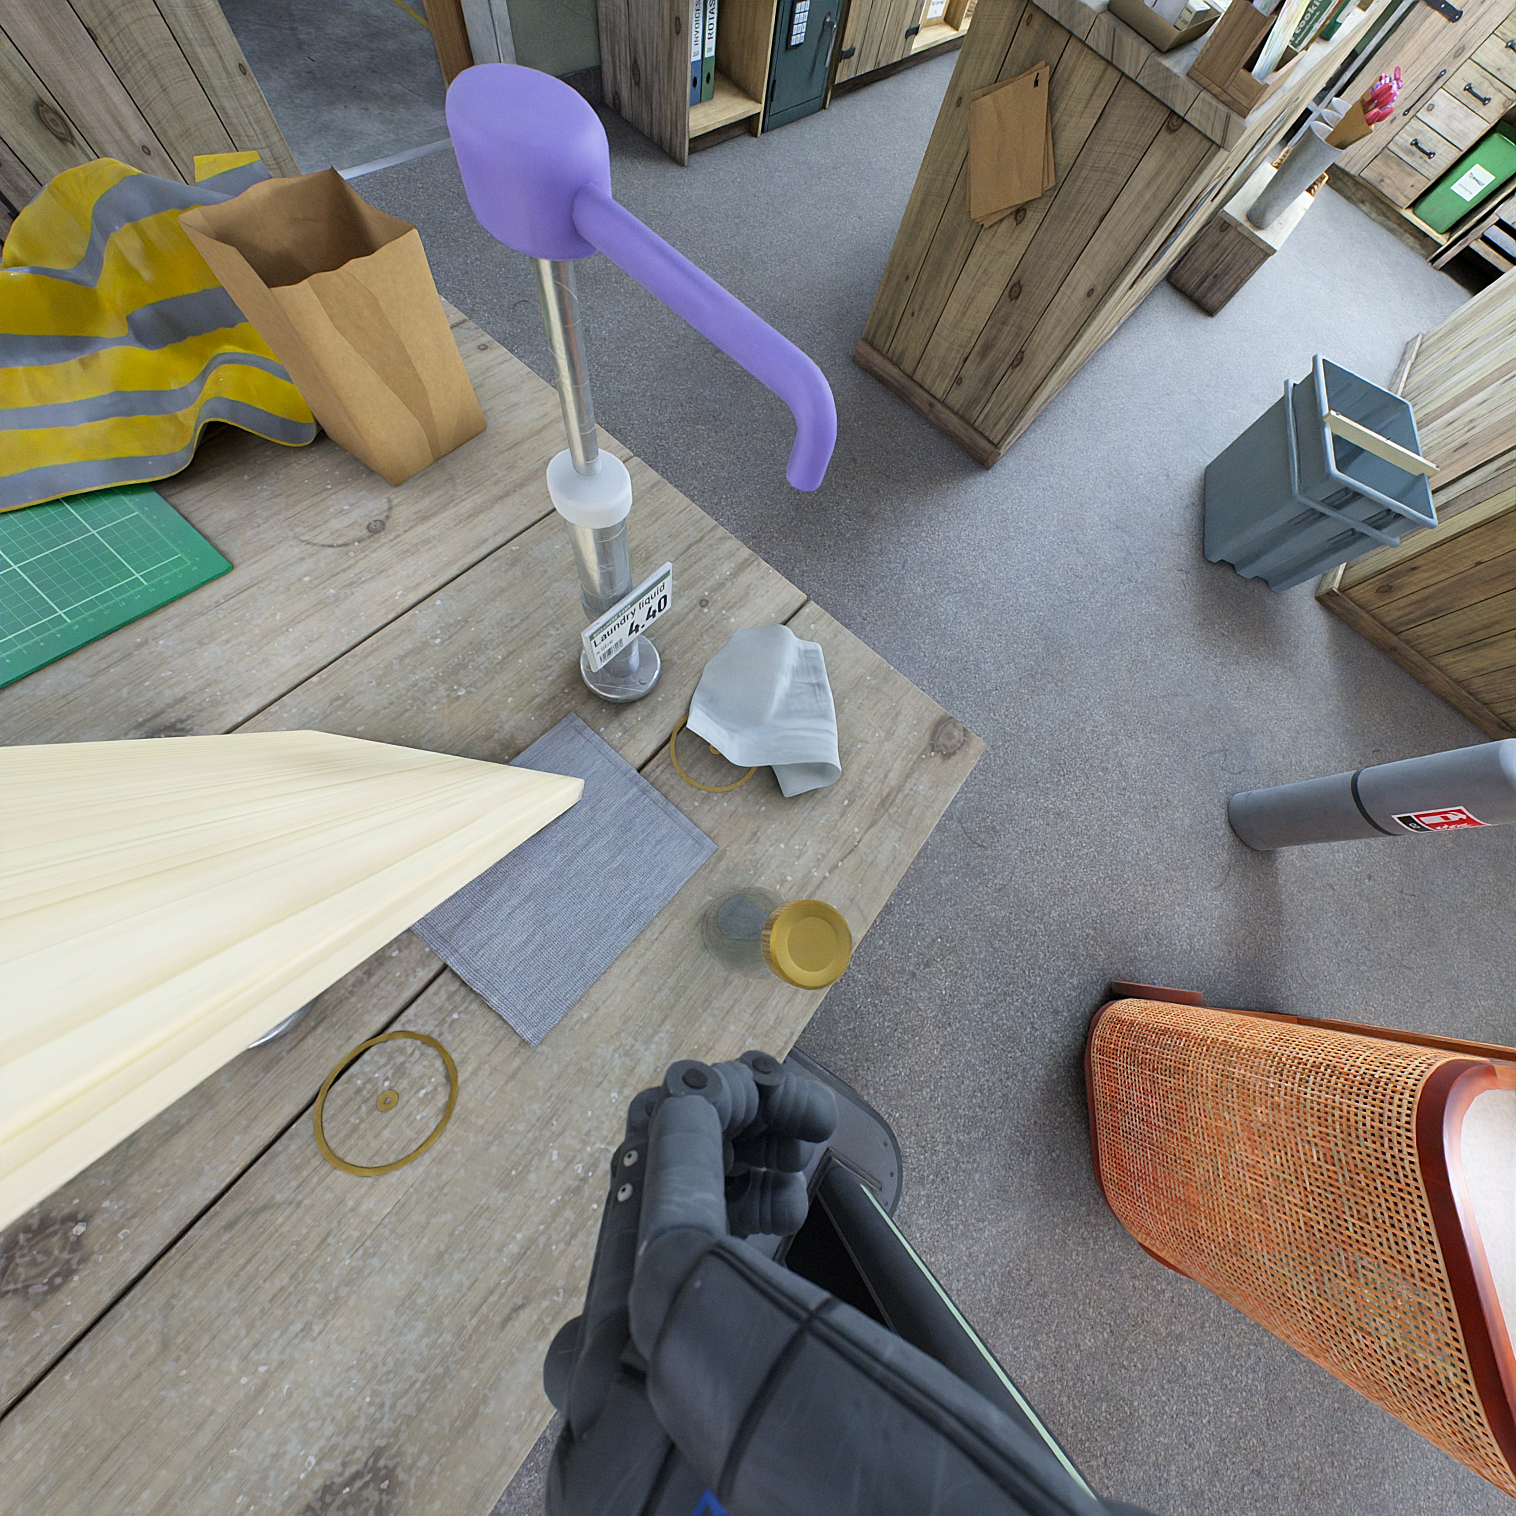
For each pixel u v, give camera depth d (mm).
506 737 395
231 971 102
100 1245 271
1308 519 1843
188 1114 293
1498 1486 619
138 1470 251
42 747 209
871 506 1768
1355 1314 717
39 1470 245
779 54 2122
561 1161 323
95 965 96
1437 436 2254
